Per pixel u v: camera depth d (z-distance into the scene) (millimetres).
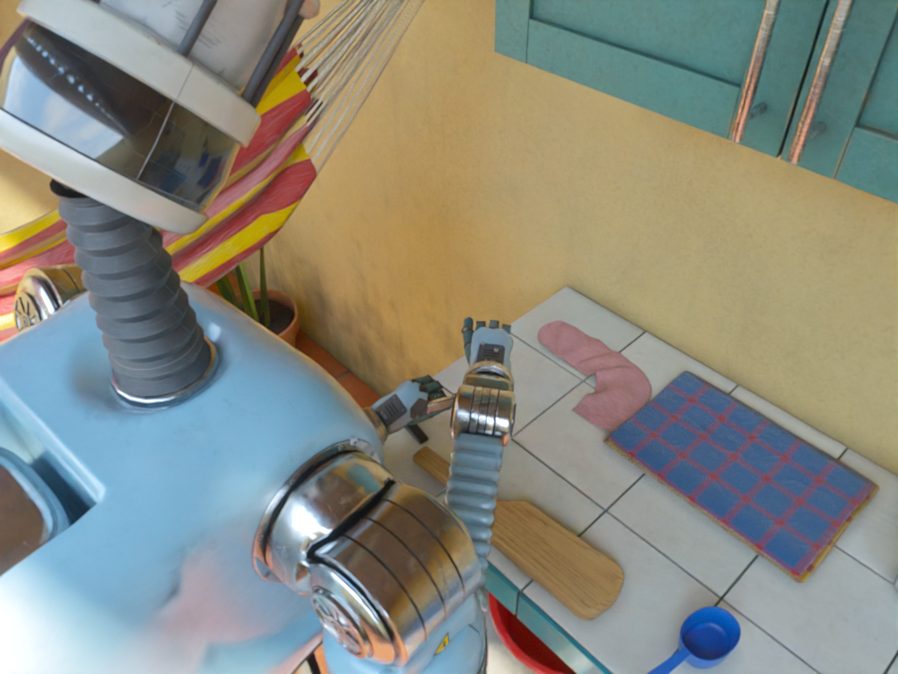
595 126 1228
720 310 1219
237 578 516
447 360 1978
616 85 828
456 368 1303
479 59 1352
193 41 398
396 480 548
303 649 619
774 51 681
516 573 1009
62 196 465
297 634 606
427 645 504
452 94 1452
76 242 460
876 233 969
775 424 1167
